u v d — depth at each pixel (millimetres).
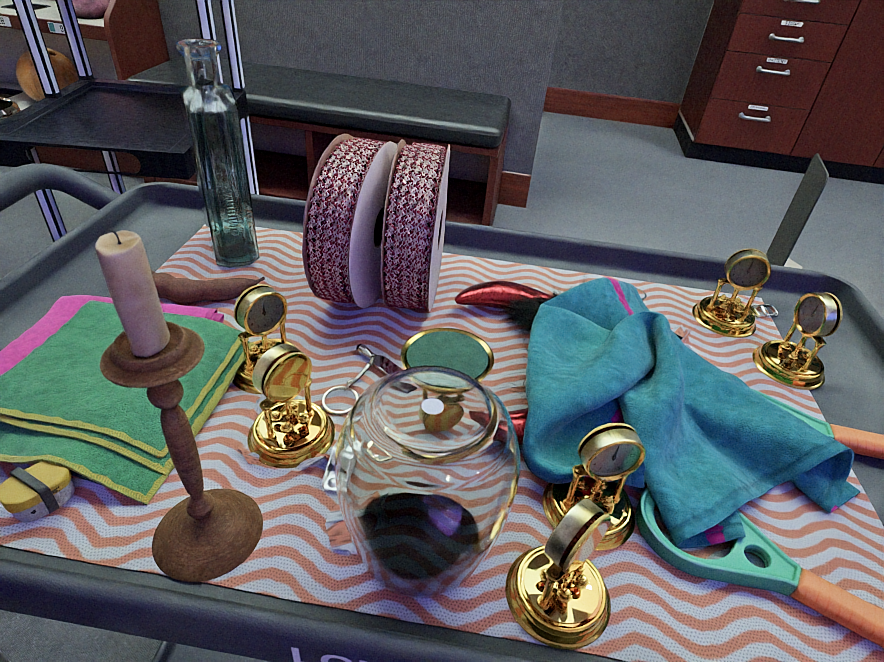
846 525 367
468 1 2022
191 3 2192
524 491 368
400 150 459
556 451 374
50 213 1573
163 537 317
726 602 320
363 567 320
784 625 312
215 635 280
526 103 2193
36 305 480
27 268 485
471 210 2177
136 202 613
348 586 310
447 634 295
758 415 396
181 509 328
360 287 467
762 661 296
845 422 443
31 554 312
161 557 311
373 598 306
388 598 307
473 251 606
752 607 319
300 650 277
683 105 3306
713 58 2872
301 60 2246
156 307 229
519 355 475
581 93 3436
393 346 472
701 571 325
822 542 355
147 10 2156
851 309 557
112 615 283
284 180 2259
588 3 3159
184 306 455
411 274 440
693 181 2823
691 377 426
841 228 2524
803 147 2887
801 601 318
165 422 265
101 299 455
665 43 3209
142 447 352
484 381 447
